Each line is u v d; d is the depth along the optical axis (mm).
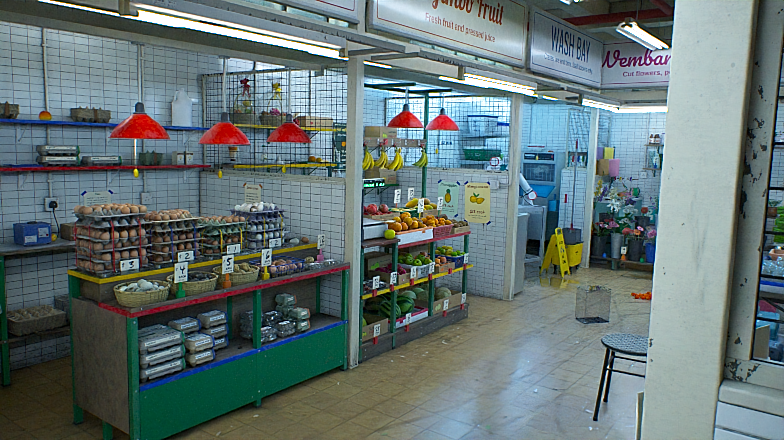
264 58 3734
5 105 3723
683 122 692
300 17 3533
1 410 3448
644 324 5479
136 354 2904
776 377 680
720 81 666
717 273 683
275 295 3956
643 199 9218
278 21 2856
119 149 4497
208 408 3279
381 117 6963
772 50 658
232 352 3453
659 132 9004
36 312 3913
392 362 4363
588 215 7948
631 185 9308
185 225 3500
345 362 4179
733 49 656
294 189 4396
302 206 4361
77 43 4185
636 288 6903
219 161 5223
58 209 4153
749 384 694
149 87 4642
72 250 4289
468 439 3246
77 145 4105
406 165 7447
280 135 3867
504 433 3324
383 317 4657
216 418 3416
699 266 694
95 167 4173
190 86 4927
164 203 4837
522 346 4787
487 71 4515
